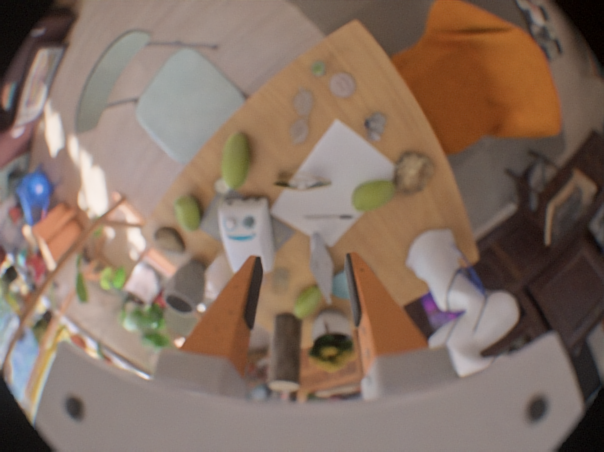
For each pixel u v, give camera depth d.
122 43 0.319
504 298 0.366
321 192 0.594
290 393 1.726
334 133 0.509
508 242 1.378
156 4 0.683
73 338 1.144
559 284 0.869
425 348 0.054
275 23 0.865
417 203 0.608
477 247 1.588
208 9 0.777
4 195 0.789
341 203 0.611
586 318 0.528
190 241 0.684
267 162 0.549
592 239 0.759
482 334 0.368
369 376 0.055
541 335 0.821
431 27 0.526
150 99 0.665
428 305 1.557
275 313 0.879
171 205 0.611
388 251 0.704
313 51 0.403
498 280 1.293
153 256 1.632
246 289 0.082
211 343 0.061
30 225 1.010
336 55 0.407
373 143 0.520
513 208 1.446
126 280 1.889
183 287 0.592
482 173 1.294
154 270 1.607
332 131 0.507
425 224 0.647
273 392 1.824
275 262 0.727
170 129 0.748
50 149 1.082
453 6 0.396
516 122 0.542
